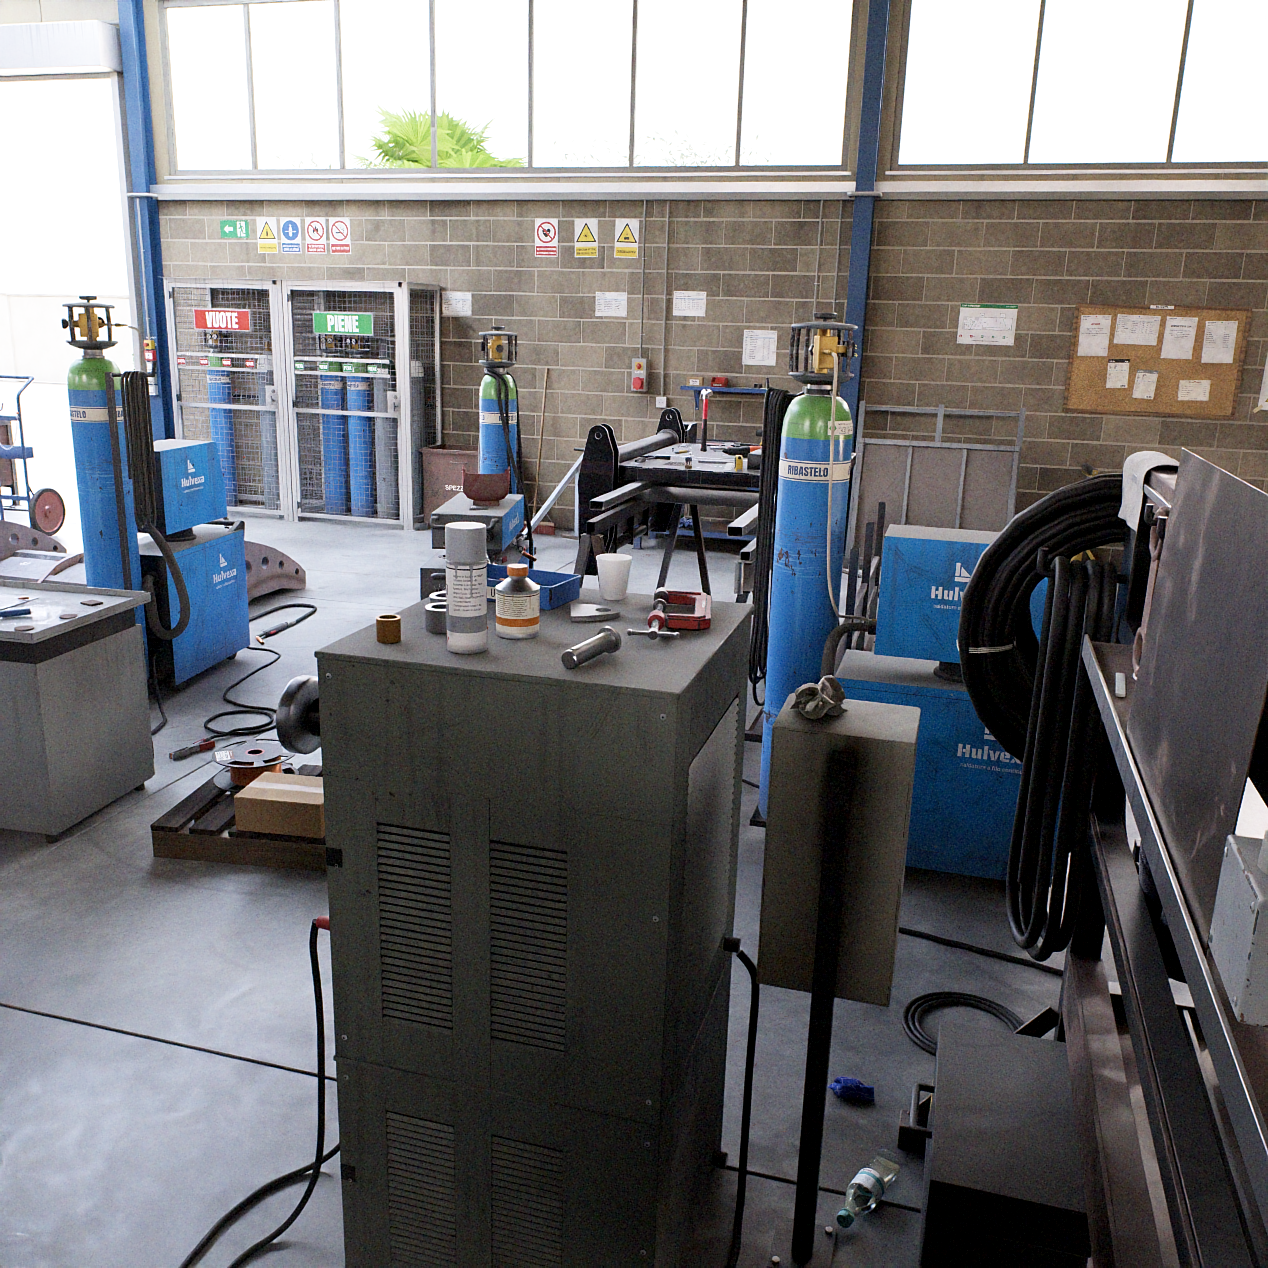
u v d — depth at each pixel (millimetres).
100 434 4938
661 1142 1897
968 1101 2183
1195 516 1243
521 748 1770
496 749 1782
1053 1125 2124
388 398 9680
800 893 2122
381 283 9443
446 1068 1964
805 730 2041
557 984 1860
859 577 8558
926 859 3801
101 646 4056
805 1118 2189
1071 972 2301
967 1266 2000
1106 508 2236
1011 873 2386
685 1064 2028
